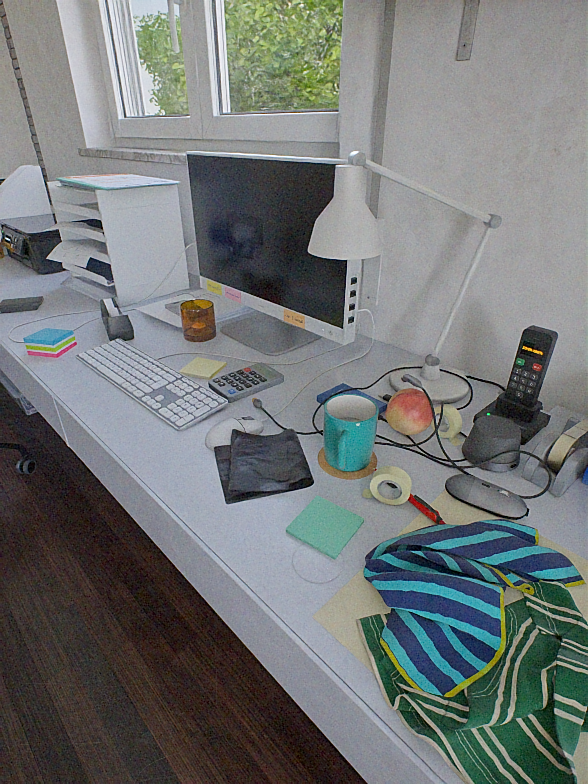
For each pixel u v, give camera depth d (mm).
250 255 1058
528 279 818
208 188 1085
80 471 1842
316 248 706
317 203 853
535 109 718
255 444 723
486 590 479
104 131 1904
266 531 590
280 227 950
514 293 844
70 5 1671
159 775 976
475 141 799
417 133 867
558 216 749
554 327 815
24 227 1641
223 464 702
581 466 654
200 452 734
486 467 689
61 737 1037
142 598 1344
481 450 688
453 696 406
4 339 1128
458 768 370
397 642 449
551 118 708
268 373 939
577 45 654
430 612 465
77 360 1026
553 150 721
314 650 455
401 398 738
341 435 629
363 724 418
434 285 957
